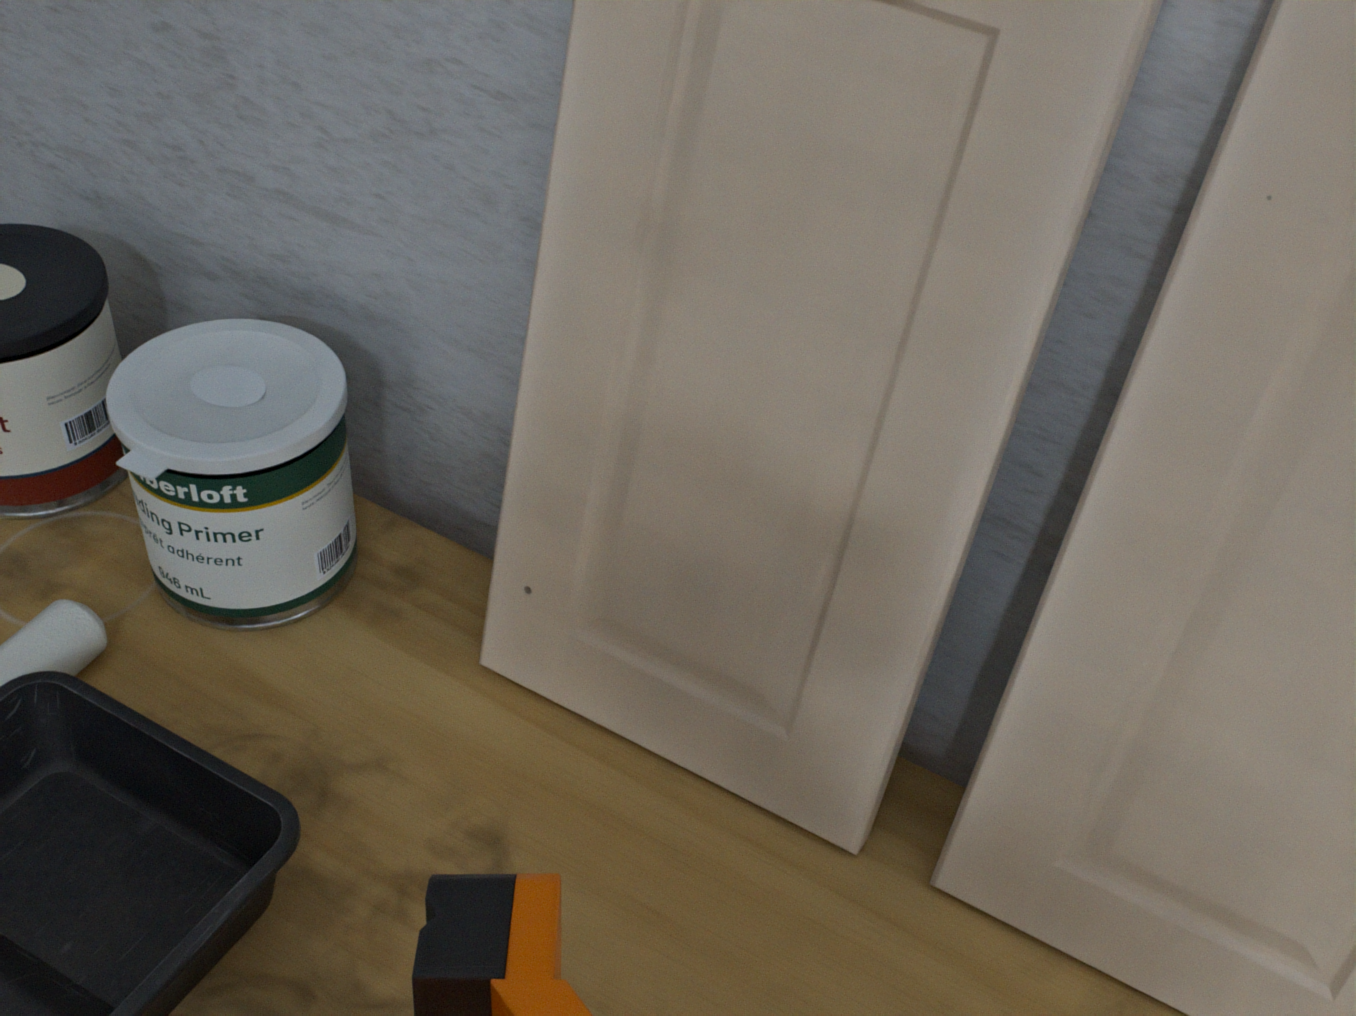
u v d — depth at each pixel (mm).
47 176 890
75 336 768
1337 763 571
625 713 731
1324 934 606
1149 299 577
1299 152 486
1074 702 614
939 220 553
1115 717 608
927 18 526
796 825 717
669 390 640
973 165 537
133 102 810
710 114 578
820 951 667
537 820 704
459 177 722
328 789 705
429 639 782
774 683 681
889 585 628
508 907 156
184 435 698
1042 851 653
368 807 700
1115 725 610
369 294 806
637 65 583
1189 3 505
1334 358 509
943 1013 650
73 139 856
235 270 853
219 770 645
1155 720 602
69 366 771
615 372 650
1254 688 574
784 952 665
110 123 831
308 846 681
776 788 705
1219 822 606
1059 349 610
